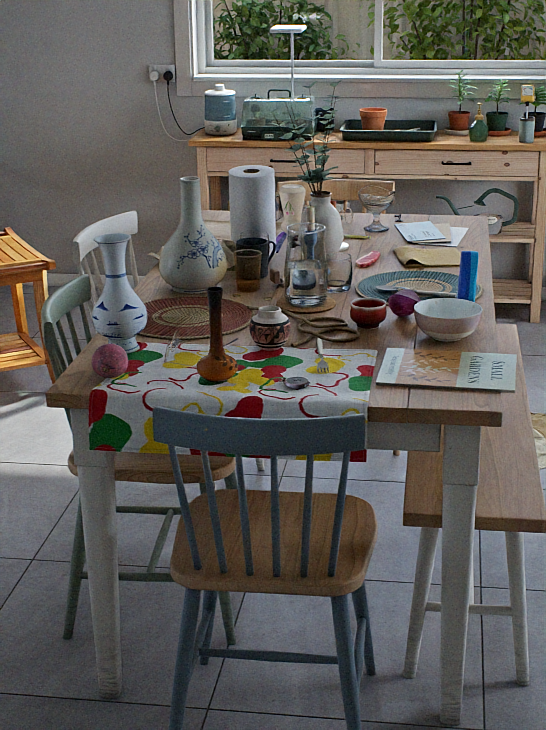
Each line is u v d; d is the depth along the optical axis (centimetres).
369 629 279.6
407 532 350.3
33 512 364.9
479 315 272.2
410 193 545.8
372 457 398.1
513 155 501.1
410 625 281.7
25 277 441.4
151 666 290.0
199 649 266.3
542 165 500.5
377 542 345.0
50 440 414.1
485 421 237.7
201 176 522.0
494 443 296.6
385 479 382.8
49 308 285.5
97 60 545.4
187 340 278.0
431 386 248.7
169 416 225.4
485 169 504.6
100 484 258.8
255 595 319.3
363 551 247.9
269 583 237.6
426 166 507.5
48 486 381.2
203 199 525.3
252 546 250.4
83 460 257.1
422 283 315.3
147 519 359.8
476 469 245.3
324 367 258.4
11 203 573.6
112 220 366.9
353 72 539.9
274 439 221.2
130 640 300.4
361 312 281.2
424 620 307.2
